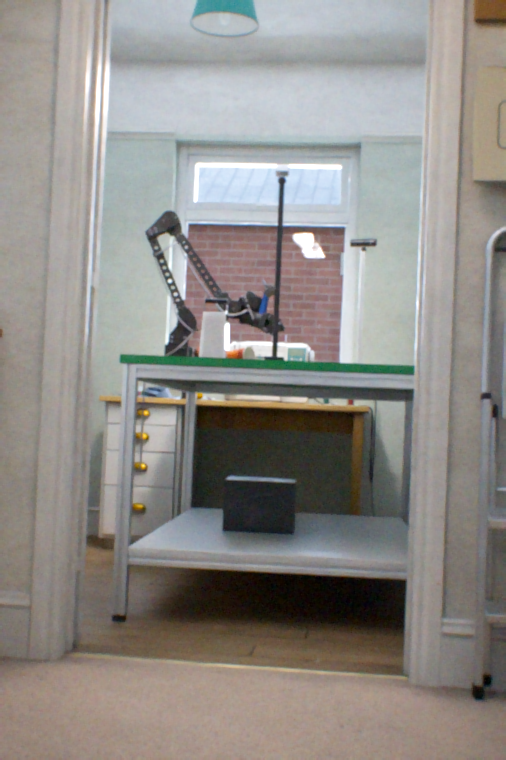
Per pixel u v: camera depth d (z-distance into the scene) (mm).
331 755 2156
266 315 4121
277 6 5167
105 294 6002
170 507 5333
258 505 4105
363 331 5838
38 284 2947
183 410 5413
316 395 5090
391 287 5831
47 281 2927
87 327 3022
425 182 2914
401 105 5866
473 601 2786
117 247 6005
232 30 4657
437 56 2844
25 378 2940
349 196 5977
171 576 4522
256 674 2823
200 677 2763
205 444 5906
